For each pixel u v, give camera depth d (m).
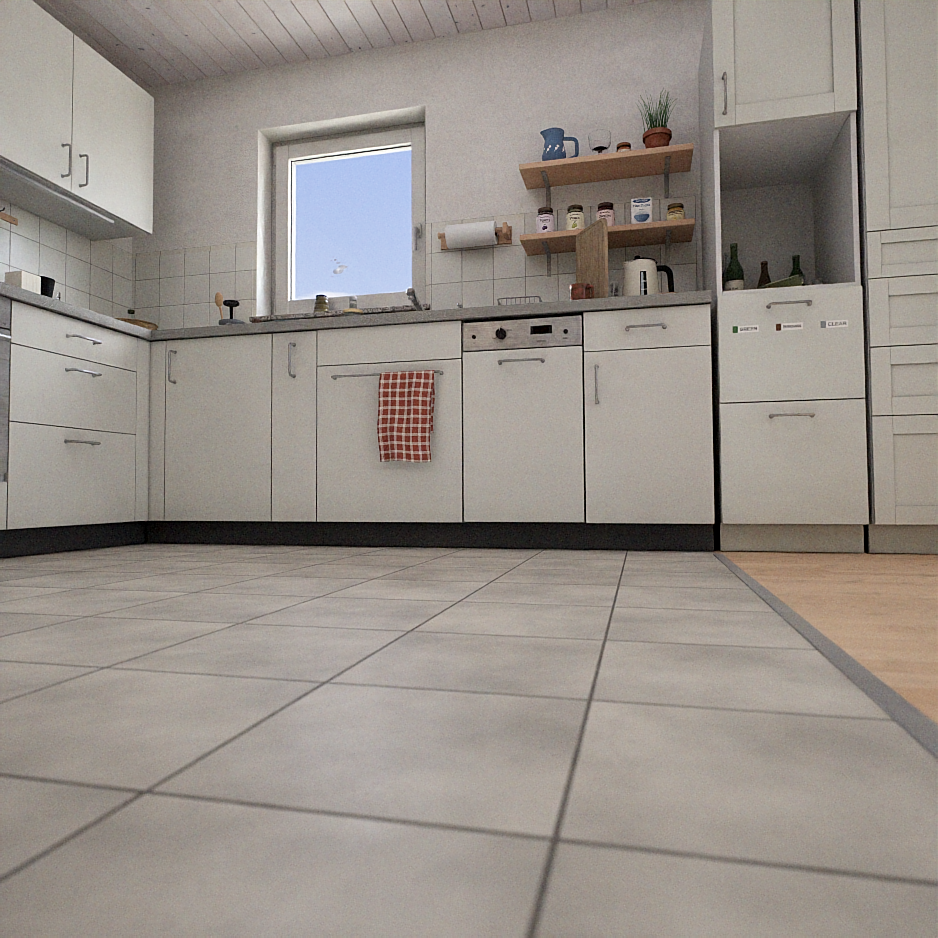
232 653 0.949
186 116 3.691
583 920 0.355
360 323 2.731
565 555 2.352
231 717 0.679
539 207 3.207
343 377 2.762
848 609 1.267
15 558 2.358
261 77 3.589
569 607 1.306
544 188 3.205
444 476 2.645
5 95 2.605
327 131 3.604
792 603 1.337
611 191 3.129
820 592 1.477
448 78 3.339
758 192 2.958
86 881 0.393
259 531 2.899
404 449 2.639
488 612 1.257
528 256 3.201
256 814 0.474
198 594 1.500
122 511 2.813
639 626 1.120
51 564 2.152
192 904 0.371
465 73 3.319
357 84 3.455
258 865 0.409
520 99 3.248
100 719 0.675
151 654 0.945
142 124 3.325
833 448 2.338
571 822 0.460
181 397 2.939
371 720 0.667
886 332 2.312
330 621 1.179
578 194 3.165
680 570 1.895
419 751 0.587
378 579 1.739
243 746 0.601
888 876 0.394
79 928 0.351
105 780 0.532
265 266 3.634
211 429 2.898
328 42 3.387
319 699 0.736
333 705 0.715
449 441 2.645
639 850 0.424
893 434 2.303
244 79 3.613
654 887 0.384
